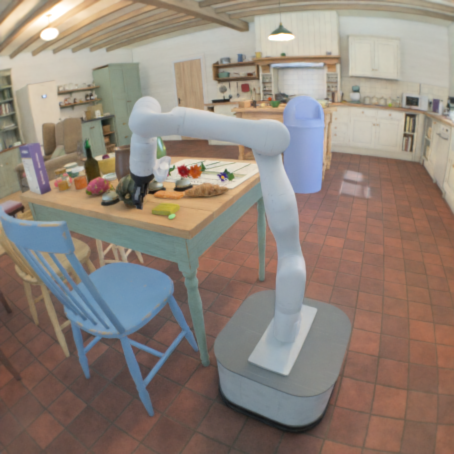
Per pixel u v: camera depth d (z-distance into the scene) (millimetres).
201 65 5882
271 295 1214
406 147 4259
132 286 1072
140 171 730
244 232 2381
